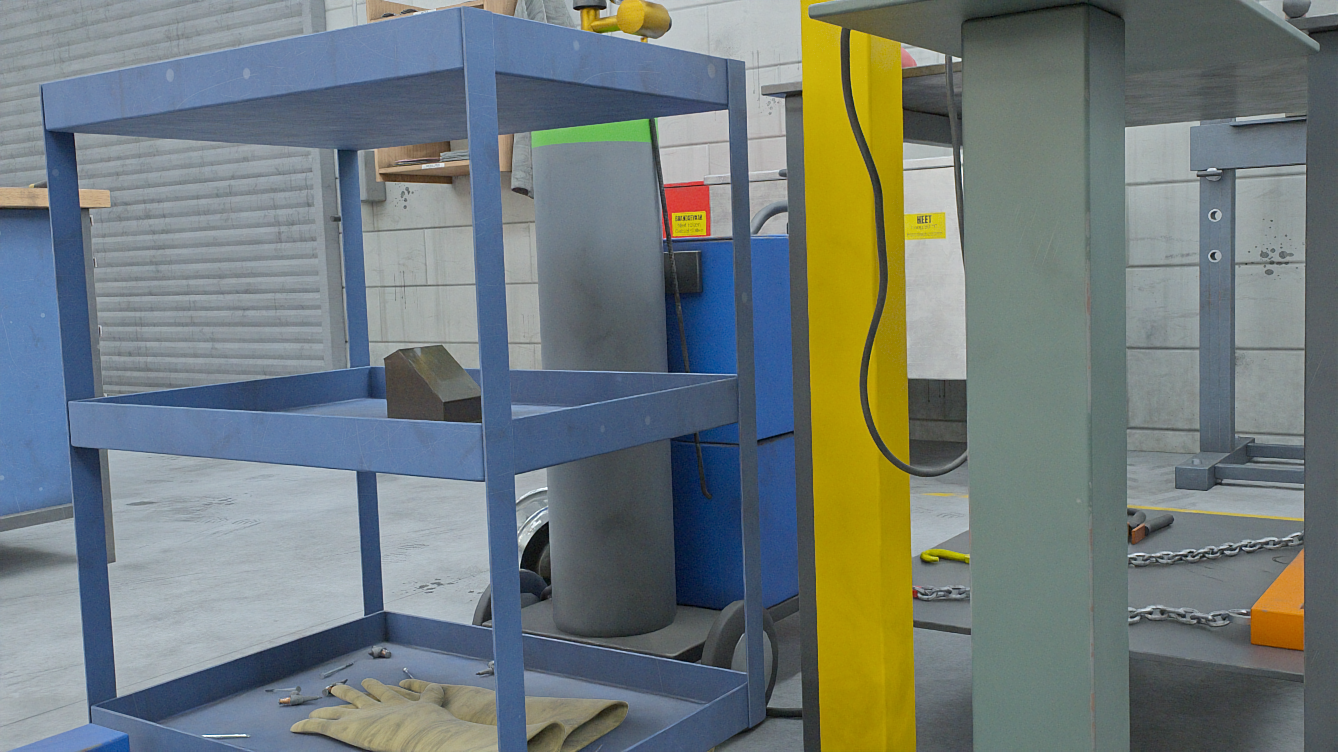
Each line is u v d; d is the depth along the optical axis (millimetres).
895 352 1403
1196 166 3572
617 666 1595
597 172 1759
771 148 4710
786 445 1964
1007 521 939
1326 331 1251
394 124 1460
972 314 940
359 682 1651
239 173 6298
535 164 1812
